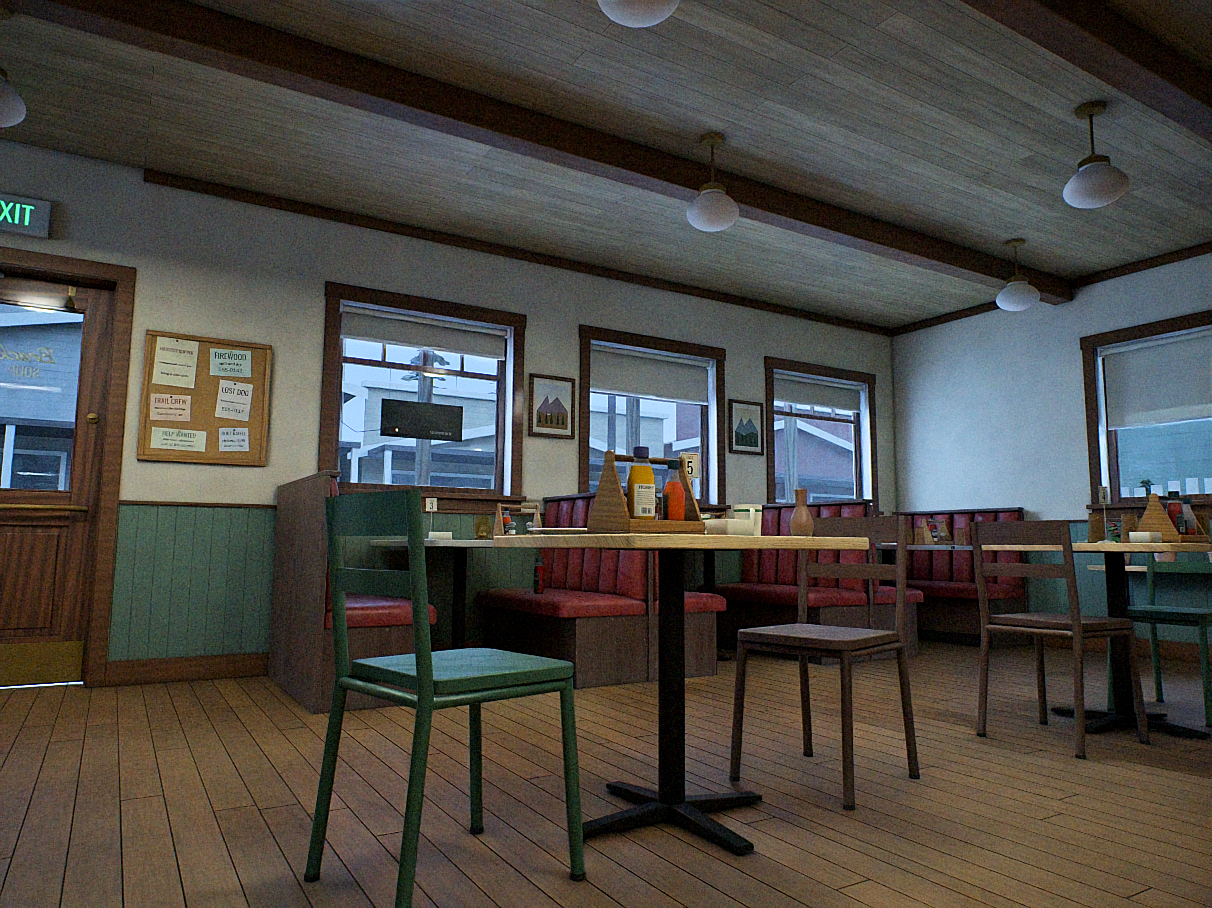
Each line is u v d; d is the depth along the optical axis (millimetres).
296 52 3233
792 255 5635
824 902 1657
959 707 3713
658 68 3446
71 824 2091
